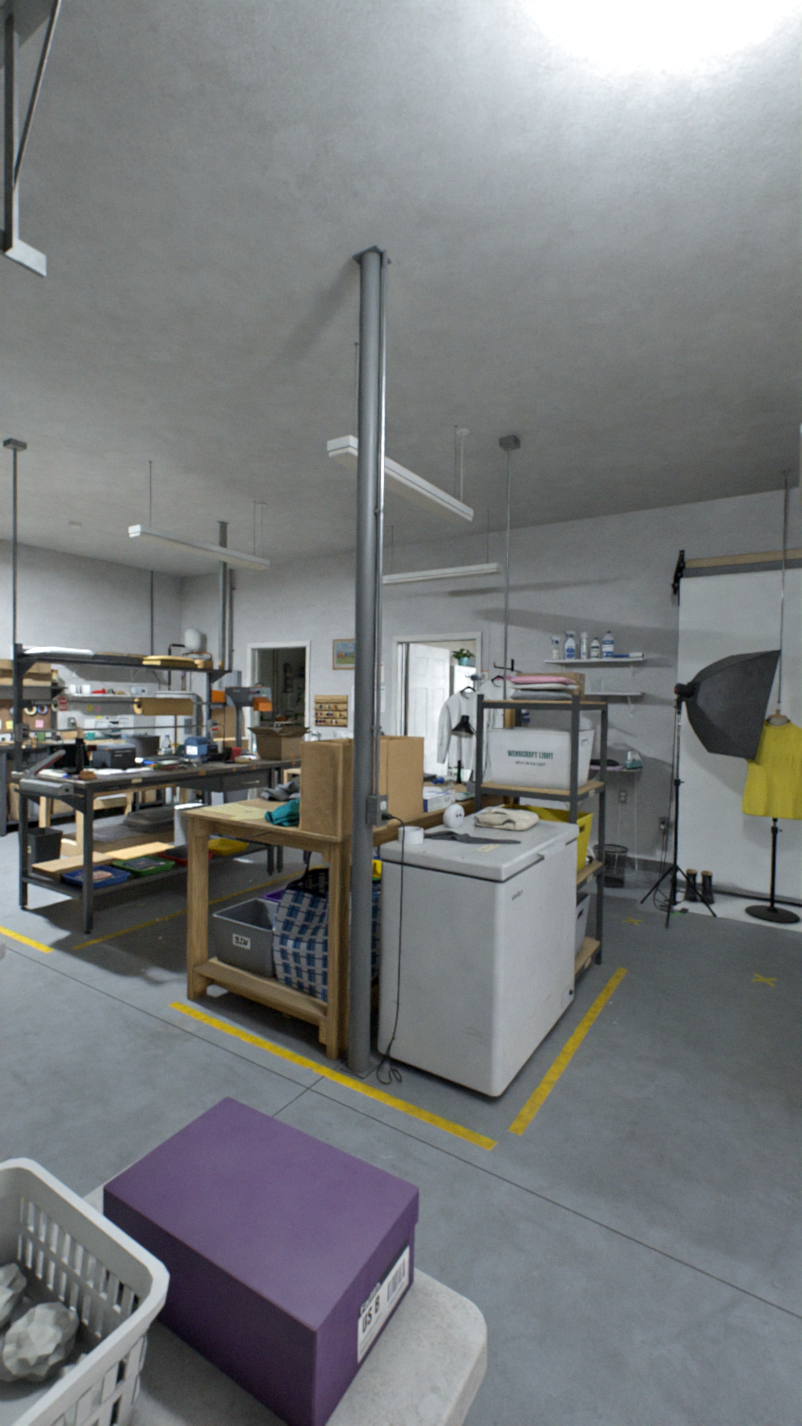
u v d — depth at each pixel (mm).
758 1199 1756
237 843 4864
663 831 5127
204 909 2893
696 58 1558
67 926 3740
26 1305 669
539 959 2436
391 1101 2158
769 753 4010
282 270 2355
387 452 4069
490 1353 1329
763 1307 1441
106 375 3150
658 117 1717
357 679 2282
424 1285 704
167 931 3687
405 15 1472
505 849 2334
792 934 3806
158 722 7828
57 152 1859
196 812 2818
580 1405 1234
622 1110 2131
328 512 5398
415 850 2300
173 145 1829
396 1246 665
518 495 4872
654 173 1898
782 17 1462
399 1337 646
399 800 2722
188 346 2877
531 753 3045
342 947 2420
